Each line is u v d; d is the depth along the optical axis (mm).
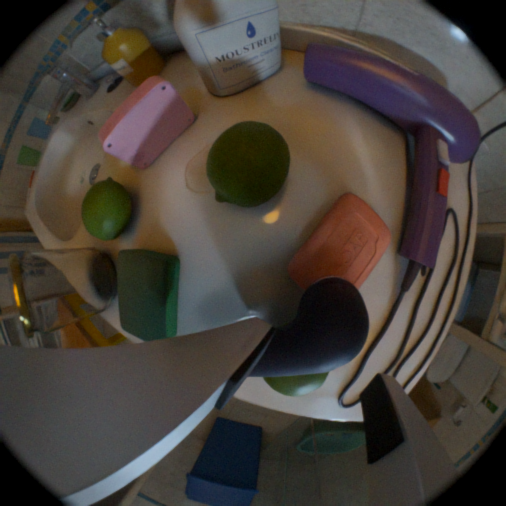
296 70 137
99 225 132
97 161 352
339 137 139
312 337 76
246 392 173
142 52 109
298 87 140
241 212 160
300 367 76
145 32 98
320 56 86
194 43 71
